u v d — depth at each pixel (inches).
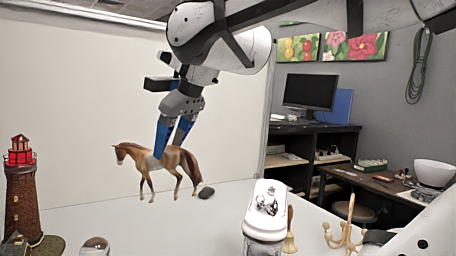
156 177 53.41
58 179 44.47
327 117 100.81
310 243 40.42
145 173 25.48
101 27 44.07
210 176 60.04
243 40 16.59
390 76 90.85
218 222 44.34
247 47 16.96
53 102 42.33
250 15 12.77
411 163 86.01
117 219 42.86
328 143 108.85
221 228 42.60
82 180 46.42
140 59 48.11
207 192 52.87
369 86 96.91
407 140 86.85
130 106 48.55
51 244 33.73
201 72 20.68
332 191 98.64
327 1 11.39
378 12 11.29
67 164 44.80
